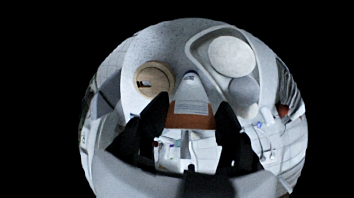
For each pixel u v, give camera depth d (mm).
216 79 99
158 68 64
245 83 60
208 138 567
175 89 131
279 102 79
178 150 851
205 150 558
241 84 66
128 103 135
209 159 507
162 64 60
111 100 288
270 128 220
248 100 75
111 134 939
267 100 110
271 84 52
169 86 109
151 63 51
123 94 96
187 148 274
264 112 145
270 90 71
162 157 1218
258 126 259
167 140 533
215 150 491
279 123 163
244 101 82
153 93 115
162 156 1227
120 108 985
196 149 634
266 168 189
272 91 69
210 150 523
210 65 74
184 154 263
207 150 544
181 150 275
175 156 872
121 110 1067
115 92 305
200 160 568
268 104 124
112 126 941
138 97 128
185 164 249
